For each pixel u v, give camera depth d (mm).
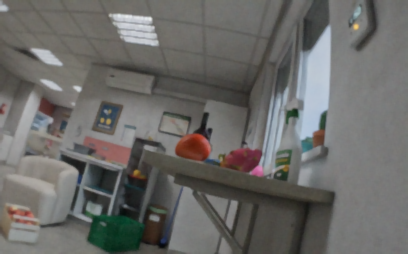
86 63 4168
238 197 650
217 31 2550
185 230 2777
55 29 3154
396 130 334
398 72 347
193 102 3837
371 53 451
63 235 2186
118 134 3736
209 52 3000
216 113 3145
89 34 3151
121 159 3624
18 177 2241
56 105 8588
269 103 2262
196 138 614
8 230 1533
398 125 331
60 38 3418
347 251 384
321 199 502
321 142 694
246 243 1245
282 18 1895
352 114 505
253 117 2638
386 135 361
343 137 529
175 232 2773
